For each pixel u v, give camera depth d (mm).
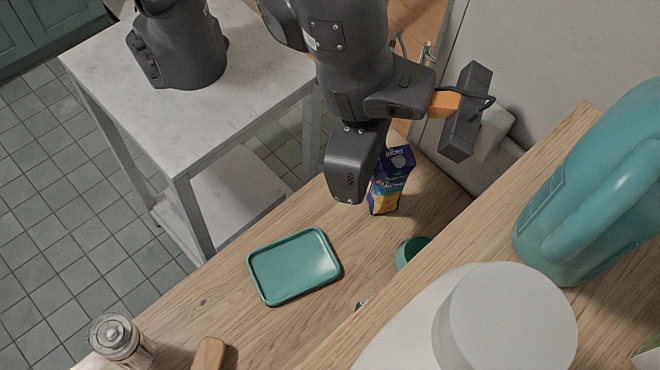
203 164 1032
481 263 324
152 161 1031
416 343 267
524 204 508
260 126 1091
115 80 1082
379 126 660
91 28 2184
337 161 635
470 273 227
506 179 520
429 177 911
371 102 595
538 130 698
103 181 1884
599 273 443
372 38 536
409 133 1874
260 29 1166
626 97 384
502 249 485
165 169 992
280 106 1095
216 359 722
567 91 626
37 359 1594
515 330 216
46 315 1656
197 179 1622
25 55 1999
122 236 1790
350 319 448
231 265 821
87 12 2061
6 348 1605
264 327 779
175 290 798
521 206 507
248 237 844
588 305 464
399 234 859
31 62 2096
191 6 928
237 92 1083
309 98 1178
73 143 1951
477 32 676
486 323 217
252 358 757
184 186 1033
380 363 278
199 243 1252
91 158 1925
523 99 685
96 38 1132
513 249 485
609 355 444
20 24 1902
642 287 474
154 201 1676
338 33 520
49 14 1964
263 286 801
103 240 1781
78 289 1699
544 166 529
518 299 223
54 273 1720
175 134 1029
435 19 2333
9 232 1778
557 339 215
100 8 2089
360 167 625
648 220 348
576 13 557
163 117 1046
